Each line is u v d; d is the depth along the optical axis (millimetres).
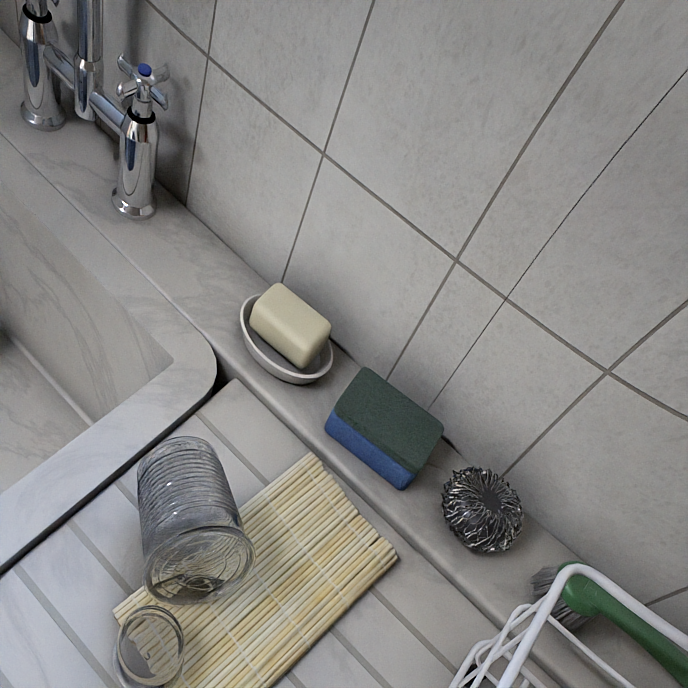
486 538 512
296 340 558
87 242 621
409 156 484
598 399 476
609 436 484
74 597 450
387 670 471
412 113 469
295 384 585
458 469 572
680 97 388
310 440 559
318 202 560
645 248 418
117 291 597
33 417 756
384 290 556
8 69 729
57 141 687
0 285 761
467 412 557
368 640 480
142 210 649
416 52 451
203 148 625
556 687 492
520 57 416
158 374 605
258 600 469
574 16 397
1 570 449
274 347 580
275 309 566
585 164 417
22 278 710
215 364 578
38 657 424
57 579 454
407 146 482
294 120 538
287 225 596
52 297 682
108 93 617
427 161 477
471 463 581
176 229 658
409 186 495
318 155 538
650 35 386
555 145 422
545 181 433
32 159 664
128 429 522
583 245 436
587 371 471
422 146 474
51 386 784
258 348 593
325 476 537
